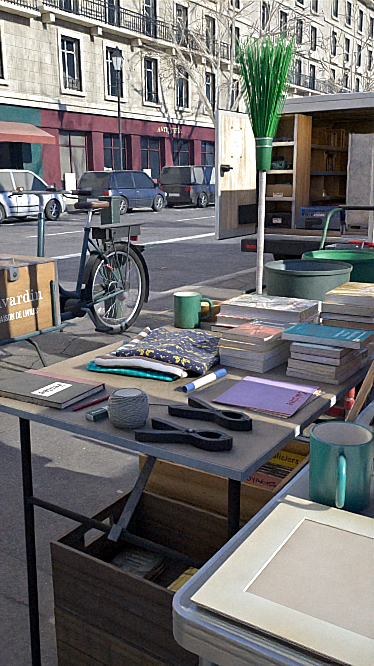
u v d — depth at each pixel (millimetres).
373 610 591
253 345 1346
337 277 2675
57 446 2687
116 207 4895
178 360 1311
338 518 747
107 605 1319
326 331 1346
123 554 1550
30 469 1306
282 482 1482
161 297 6017
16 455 2604
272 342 1368
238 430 1041
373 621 577
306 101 6432
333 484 773
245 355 1360
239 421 1033
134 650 1295
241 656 569
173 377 1291
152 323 4940
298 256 7992
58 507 1272
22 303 3455
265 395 1193
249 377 1302
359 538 709
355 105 6168
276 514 758
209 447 960
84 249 4199
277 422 1073
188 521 1531
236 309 1680
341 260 3003
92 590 1336
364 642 547
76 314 4158
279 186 6982
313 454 789
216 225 6363
